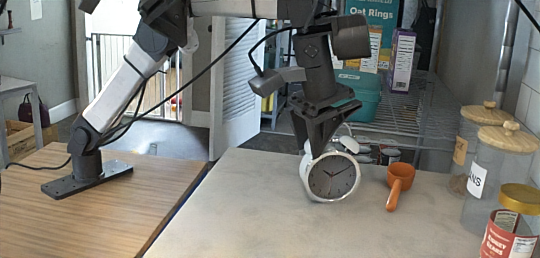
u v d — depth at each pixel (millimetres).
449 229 735
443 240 702
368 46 668
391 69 1377
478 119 788
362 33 666
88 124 840
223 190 838
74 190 863
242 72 3394
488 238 610
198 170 1012
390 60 1417
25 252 669
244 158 989
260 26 3497
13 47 3226
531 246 572
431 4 4468
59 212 795
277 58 3809
